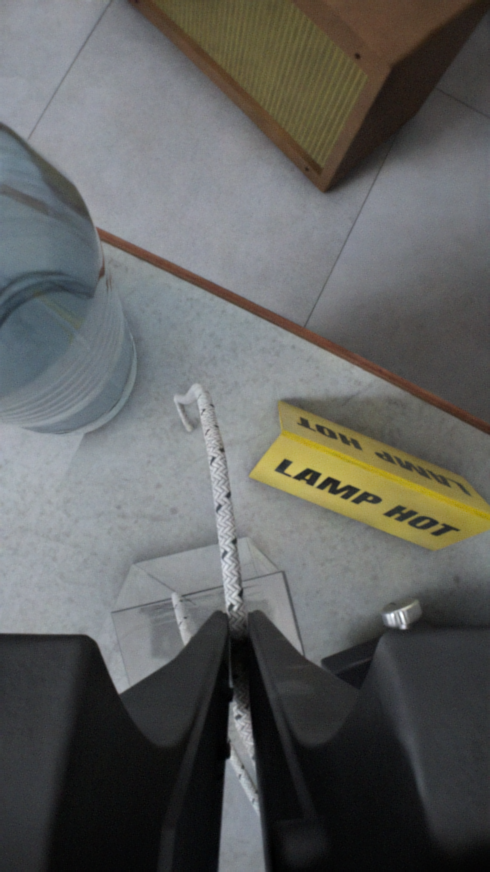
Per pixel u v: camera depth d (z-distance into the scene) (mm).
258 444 384
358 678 329
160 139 1271
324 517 385
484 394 1298
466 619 389
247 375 385
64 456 377
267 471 365
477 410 1296
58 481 377
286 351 386
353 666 329
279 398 385
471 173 1307
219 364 384
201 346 383
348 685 87
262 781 106
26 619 374
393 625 338
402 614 335
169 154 1271
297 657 101
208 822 86
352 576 386
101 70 1267
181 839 56
